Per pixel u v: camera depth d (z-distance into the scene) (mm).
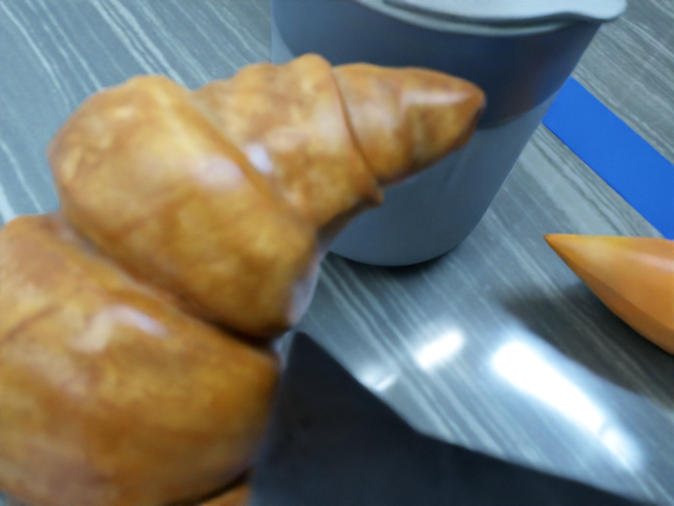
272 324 91
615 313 197
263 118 90
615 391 202
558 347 208
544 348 207
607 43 296
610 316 217
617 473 188
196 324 85
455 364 201
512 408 195
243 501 92
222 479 86
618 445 193
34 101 238
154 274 82
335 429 58
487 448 187
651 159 259
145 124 79
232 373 85
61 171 83
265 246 83
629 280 185
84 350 76
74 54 253
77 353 76
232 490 93
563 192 244
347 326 203
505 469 53
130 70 252
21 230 89
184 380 80
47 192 217
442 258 222
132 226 79
